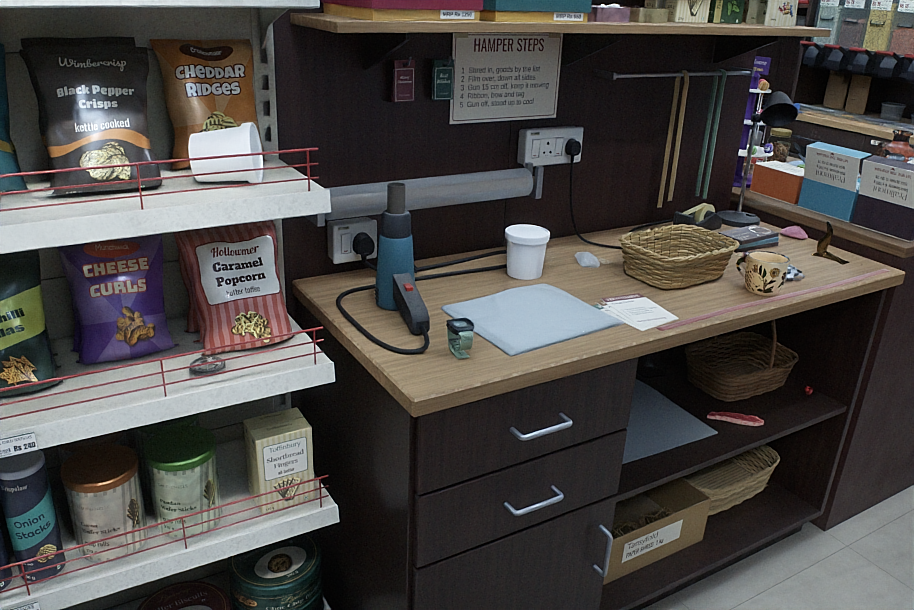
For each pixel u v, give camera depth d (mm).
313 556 1591
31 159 1308
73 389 1183
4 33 1220
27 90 1267
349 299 1590
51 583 1292
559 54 1817
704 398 2081
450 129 1750
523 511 1426
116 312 1347
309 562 1574
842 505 2265
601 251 1935
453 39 1663
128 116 1204
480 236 1903
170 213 1145
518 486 1450
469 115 1753
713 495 2112
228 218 1190
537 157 1861
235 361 1385
